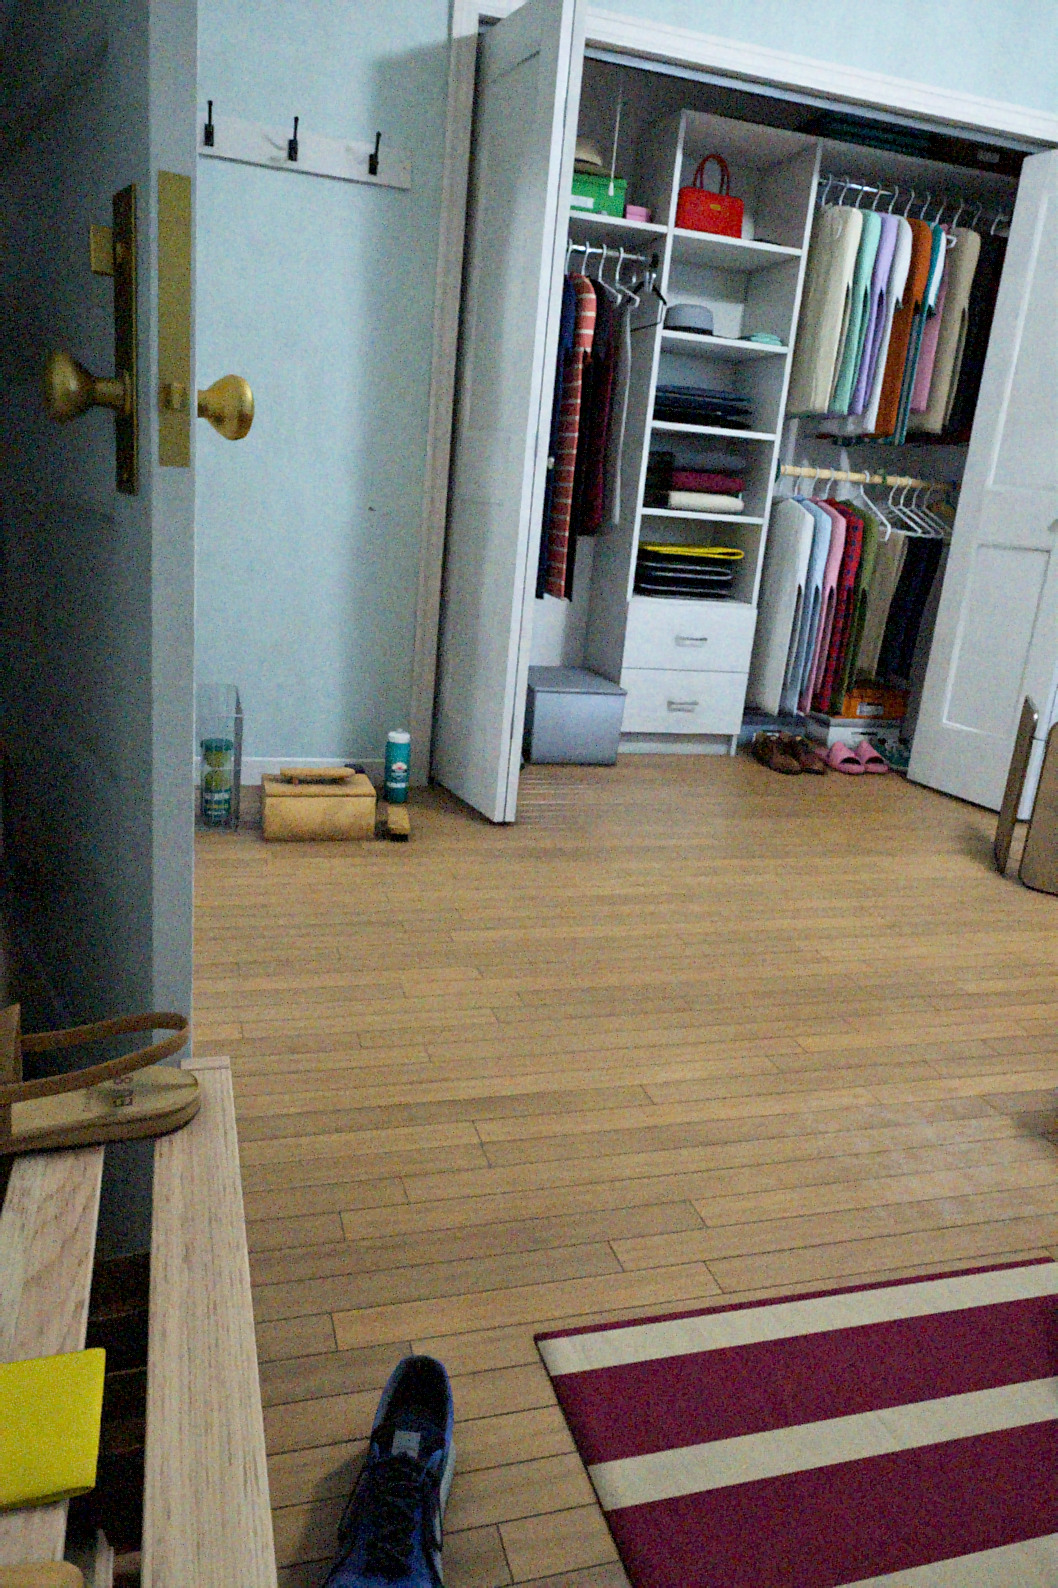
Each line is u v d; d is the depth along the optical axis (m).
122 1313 0.797
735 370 4.039
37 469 1.161
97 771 1.065
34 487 1.186
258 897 2.357
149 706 0.880
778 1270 1.352
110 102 0.836
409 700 3.237
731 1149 1.596
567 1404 1.121
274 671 3.101
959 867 3.005
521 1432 1.088
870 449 4.292
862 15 3.060
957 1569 0.984
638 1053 1.846
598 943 2.279
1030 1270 1.389
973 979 2.272
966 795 3.689
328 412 2.949
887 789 3.794
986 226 4.006
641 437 3.664
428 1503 0.910
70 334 1.039
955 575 3.688
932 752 3.809
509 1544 0.973
